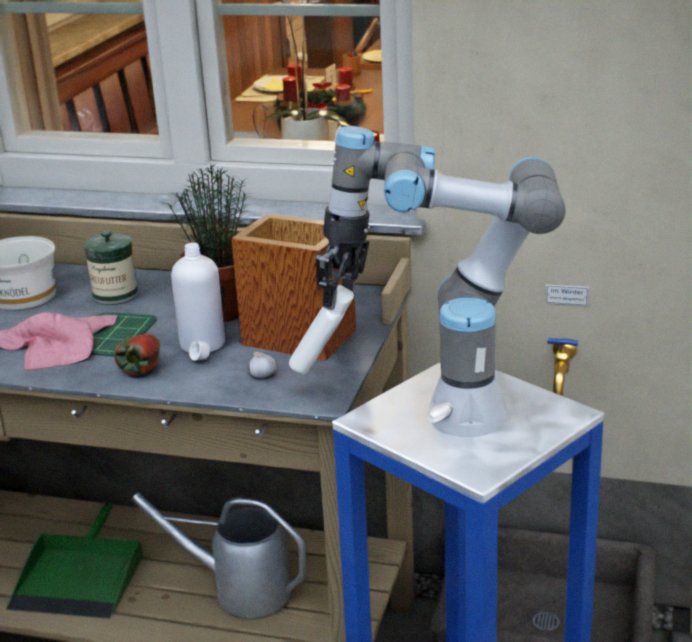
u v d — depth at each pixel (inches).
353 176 74.41
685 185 92.79
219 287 88.03
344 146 73.81
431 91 94.89
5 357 89.86
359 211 75.58
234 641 96.43
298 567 104.78
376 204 103.59
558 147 94.15
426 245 101.01
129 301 98.08
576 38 90.02
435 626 98.44
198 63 102.98
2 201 109.23
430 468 72.03
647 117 91.23
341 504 80.18
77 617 100.04
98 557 107.24
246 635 97.02
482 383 74.42
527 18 90.34
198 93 103.49
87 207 106.69
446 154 96.91
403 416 77.75
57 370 87.54
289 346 87.84
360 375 84.68
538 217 70.46
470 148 96.14
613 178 94.08
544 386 104.00
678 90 89.72
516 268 99.74
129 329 93.00
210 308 87.39
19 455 124.21
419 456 73.29
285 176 104.74
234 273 91.23
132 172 108.69
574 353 101.53
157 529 110.92
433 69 94.05
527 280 99.95
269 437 83.91
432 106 95.42
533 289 100.17
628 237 95.91
